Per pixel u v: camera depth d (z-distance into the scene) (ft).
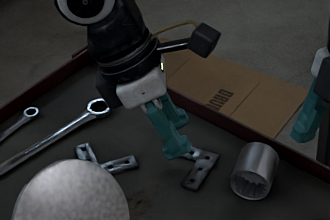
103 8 2.529
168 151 2.816
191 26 8.436
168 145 2.795
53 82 3.385
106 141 3.115
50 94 3.354
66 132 3.137
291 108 7.331
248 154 2.820
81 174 2.526
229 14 8.581
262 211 2.798
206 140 3.094
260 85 7.608
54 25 8.576
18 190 2.929
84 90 3.364
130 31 2.586
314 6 8.642
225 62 7.908
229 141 3.083
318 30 8.289
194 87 7.629
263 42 8.162
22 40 8.391
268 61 7.913
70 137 3.142
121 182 2.940
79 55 3.449
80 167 2.526
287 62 7.887
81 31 8.461
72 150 3.084
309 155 6.864
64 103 3.304
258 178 2.859
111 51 2.618
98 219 2.555
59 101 3.316
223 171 2.960
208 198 2.859
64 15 2.562
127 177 2.959
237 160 2.852
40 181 2.437
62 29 8.509
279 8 8.635
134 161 3.000
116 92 2.694
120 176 2.965
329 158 4.556
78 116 3.206
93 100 3.265
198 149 3.035
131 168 2.980
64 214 2.478
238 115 7.290
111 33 2.587
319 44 8.098
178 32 8.362
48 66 8.014
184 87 7.635
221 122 3.129
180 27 8.431
